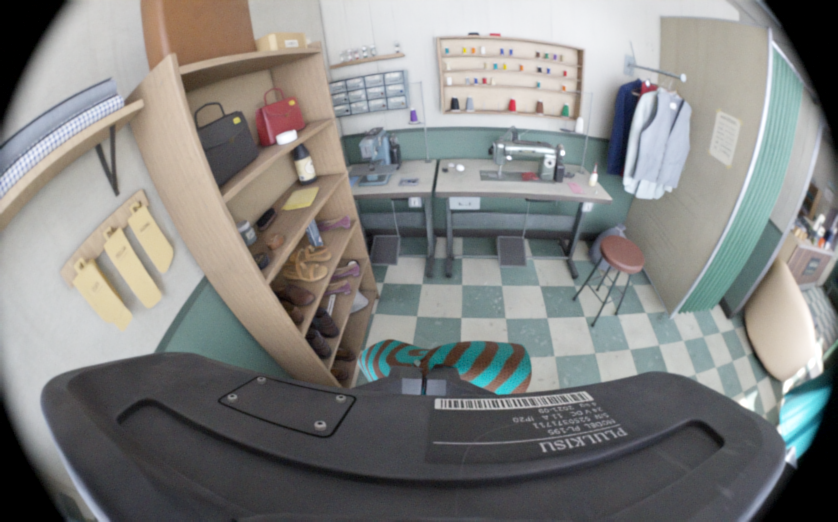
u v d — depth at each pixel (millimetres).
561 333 1575
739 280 1092
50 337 161
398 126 1831
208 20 375
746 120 436
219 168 596
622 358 1332
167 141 421
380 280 2131
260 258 794
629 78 1197
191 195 531
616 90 1299
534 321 1682
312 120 1136
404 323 1799
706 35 435
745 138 487
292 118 952
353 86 1494
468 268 2134
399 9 1221
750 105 365
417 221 2085
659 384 56
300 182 1311
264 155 782
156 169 478
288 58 809
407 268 2204
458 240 2414
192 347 689
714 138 741
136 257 463
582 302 1731
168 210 578
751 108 366
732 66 369
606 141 1589
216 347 809
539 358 1473
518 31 1217
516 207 2150
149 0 170
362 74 1574
